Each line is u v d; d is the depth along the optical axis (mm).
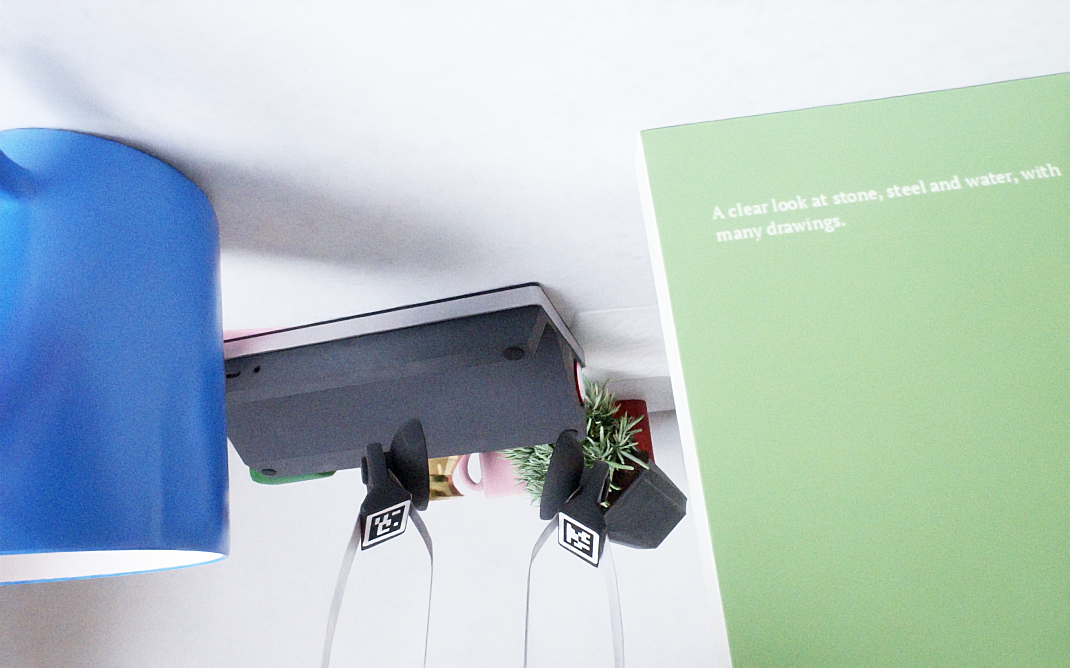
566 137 190
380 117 171
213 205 206
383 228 235
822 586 151
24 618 687
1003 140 177
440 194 215
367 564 733
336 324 325
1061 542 149
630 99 175
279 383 324
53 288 140
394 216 227
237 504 739
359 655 705
